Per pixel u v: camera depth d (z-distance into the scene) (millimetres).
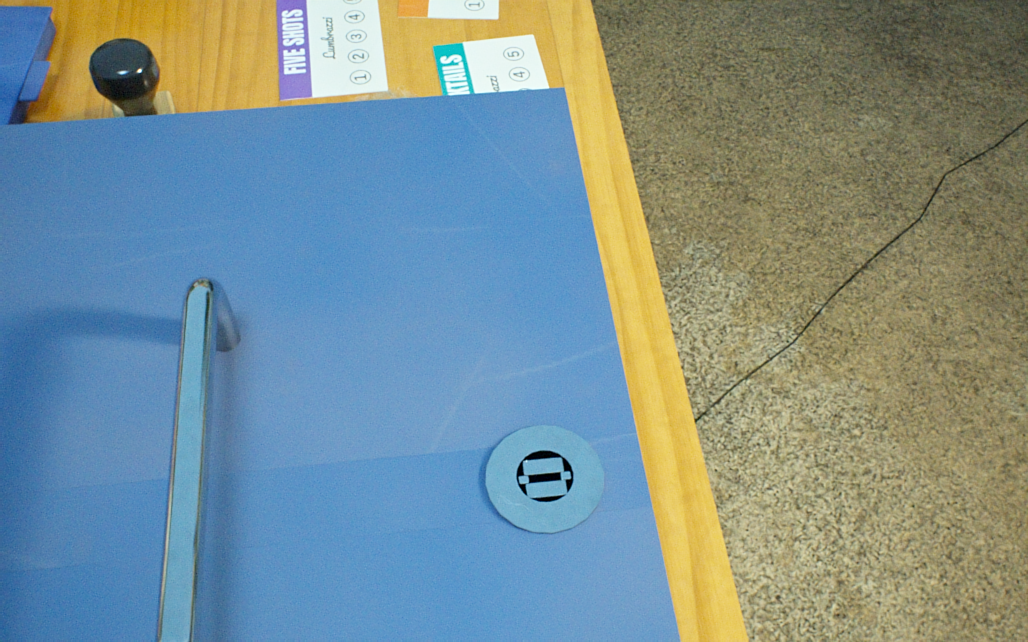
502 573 289
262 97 532
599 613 283
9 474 303
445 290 345
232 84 537
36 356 327
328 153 379
